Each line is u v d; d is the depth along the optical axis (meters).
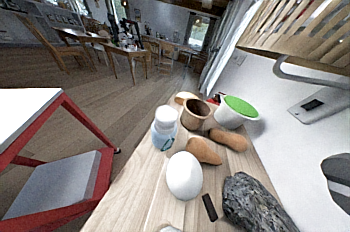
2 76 1.324
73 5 5.222
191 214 0.156
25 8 2.214
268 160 0.258
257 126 0.333
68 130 0.955
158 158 0.213
